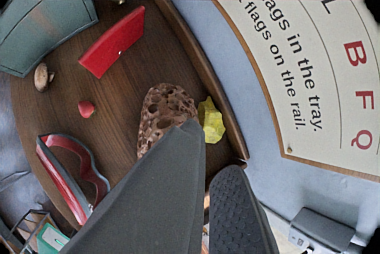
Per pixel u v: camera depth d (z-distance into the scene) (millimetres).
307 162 98
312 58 57
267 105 135
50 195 147
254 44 97
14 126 638
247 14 81
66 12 90
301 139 98
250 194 52
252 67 127
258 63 106
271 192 199
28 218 605
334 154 63
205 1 117
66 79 156
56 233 154
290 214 159
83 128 171
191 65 214
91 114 164
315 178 98
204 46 178
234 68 153
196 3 130
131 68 188
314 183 100
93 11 127
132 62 187
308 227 87
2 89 471
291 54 71
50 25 86
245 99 166
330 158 68
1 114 502
